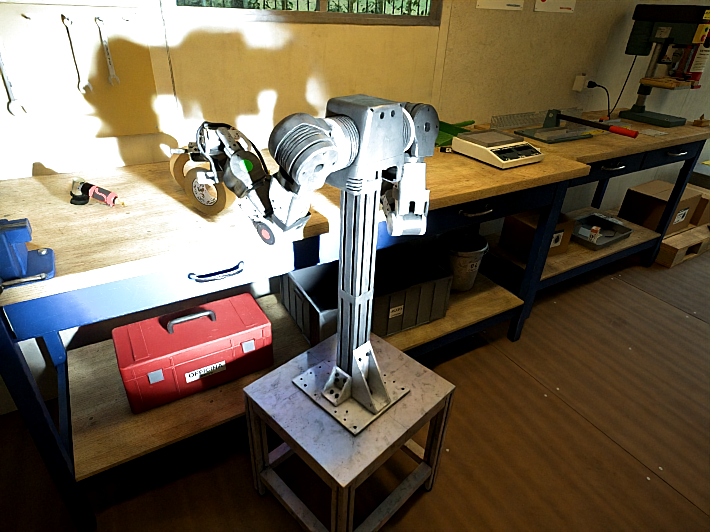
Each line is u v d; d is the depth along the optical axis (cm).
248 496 144.9
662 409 184.4
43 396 173.9
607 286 266.5
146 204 123.7
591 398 188.1
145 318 181.2
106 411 141.8
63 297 98.1
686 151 241.8
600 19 239.2
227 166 93.3
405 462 158.1
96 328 172.5
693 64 282.2
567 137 205.7
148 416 140.8
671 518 144.3
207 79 152.6
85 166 145.6
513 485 152.1
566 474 156.5
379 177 93.2
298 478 151.1
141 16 133.9
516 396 187.3
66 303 99.0
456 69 205.0
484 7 197.1
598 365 206.0
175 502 142.2
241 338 149.1
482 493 149.1
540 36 222.5
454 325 187.6
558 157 180.7
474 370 199.8
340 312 110.5
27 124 131.5
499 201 161.9
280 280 188.1
